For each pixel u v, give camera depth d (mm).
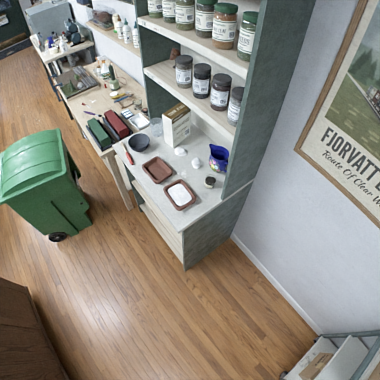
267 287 1705
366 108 563
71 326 1495
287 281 1514
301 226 1114
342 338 1236
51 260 1773
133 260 1814
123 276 1738
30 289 1620
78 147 2486
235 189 1142
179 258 1714
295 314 1580
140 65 1644
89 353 1399
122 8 1371
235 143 809
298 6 473
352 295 996
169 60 1115
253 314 1592
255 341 1481
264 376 1337
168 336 1503
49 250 1820
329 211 905
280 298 1654
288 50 592
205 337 1503
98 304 1605
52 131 1506
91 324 1518
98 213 2037
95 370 1334
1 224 1928
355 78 544
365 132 604
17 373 833
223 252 1867
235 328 1538
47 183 1307
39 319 1409
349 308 1057
